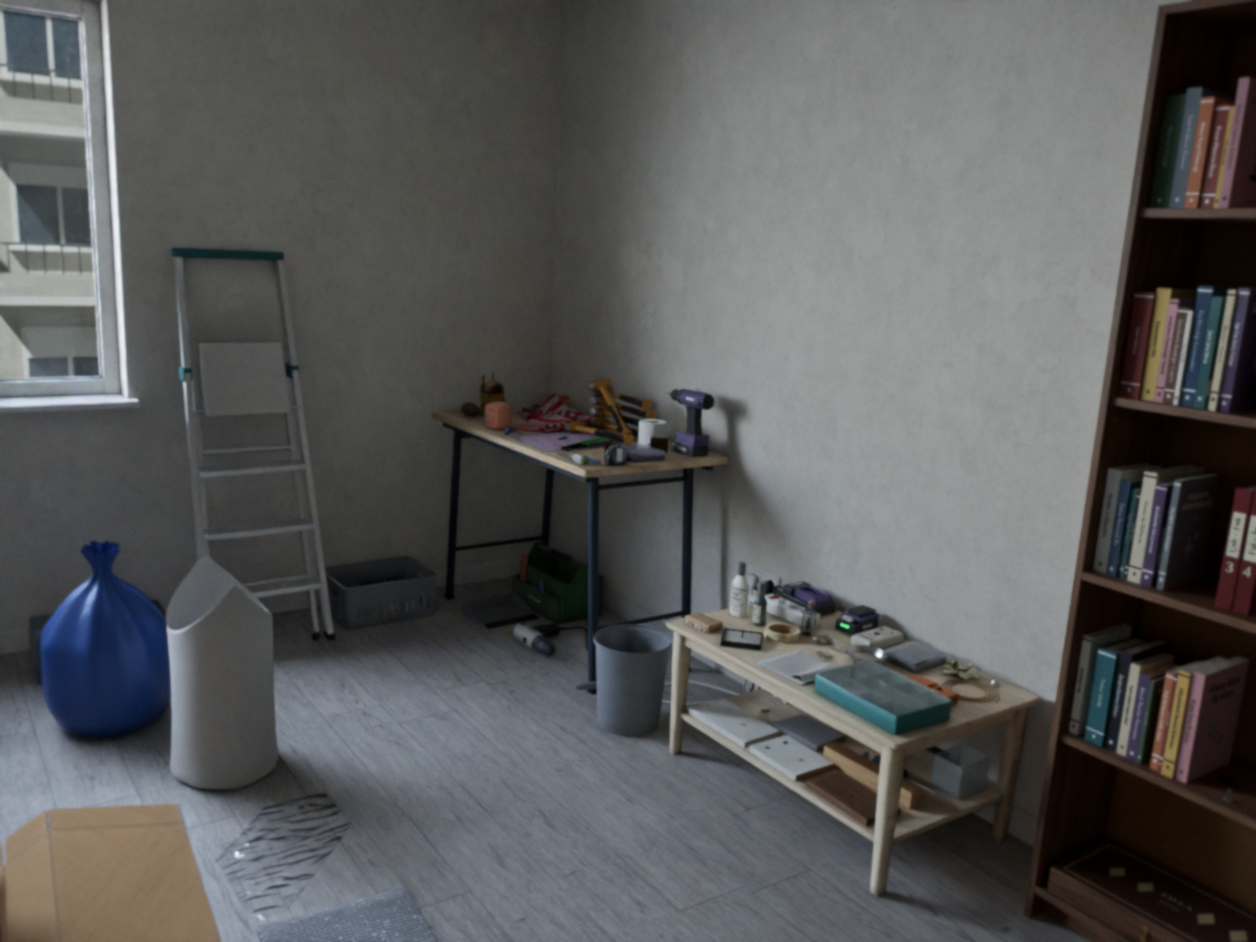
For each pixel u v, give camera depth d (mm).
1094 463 2259
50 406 3566
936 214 2904
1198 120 2054
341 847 2638
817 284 3300
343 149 3998
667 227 3912
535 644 3910
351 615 4065
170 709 3336
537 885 2524
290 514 4176
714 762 3171
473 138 4282
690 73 3729
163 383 3809
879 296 3096
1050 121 2599
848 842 2776
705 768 3132
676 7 3764
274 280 3954
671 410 3984
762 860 2674
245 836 2664
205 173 3744
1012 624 2809
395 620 4180
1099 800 2561
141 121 3597
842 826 2852
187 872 2488
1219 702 2200
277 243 3933
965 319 2853
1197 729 2168
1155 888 2379
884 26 3000
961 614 2945
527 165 4441
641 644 3463
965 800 2742
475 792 2931
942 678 2812
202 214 3766
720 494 3783
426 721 3342
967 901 2546
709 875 2599
